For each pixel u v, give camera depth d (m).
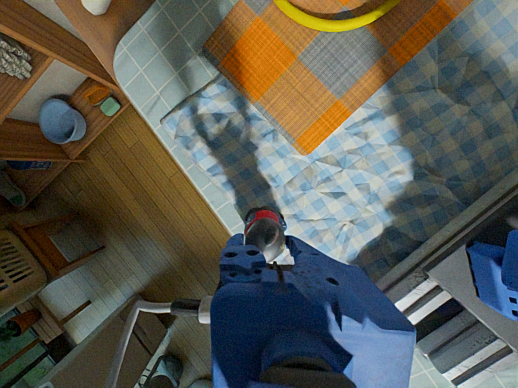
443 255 0.147
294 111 0.177
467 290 0.147
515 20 0.147
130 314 0.081
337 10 0.161
